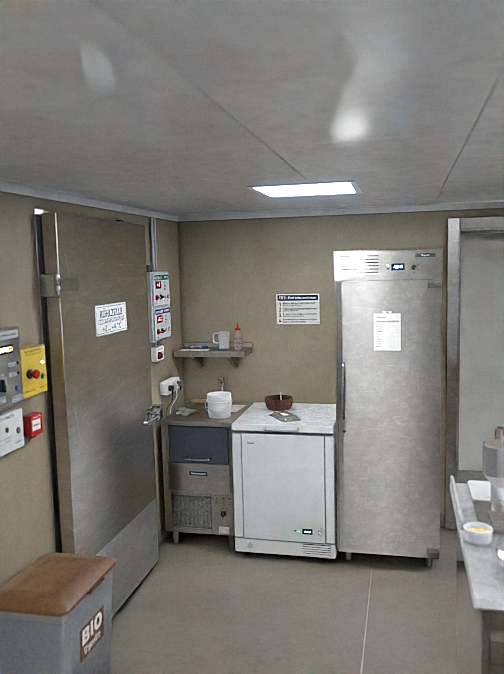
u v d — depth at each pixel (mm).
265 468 3961
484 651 1821
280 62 1177
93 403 3170
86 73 1213
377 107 1541
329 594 3585
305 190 3215
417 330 3638
